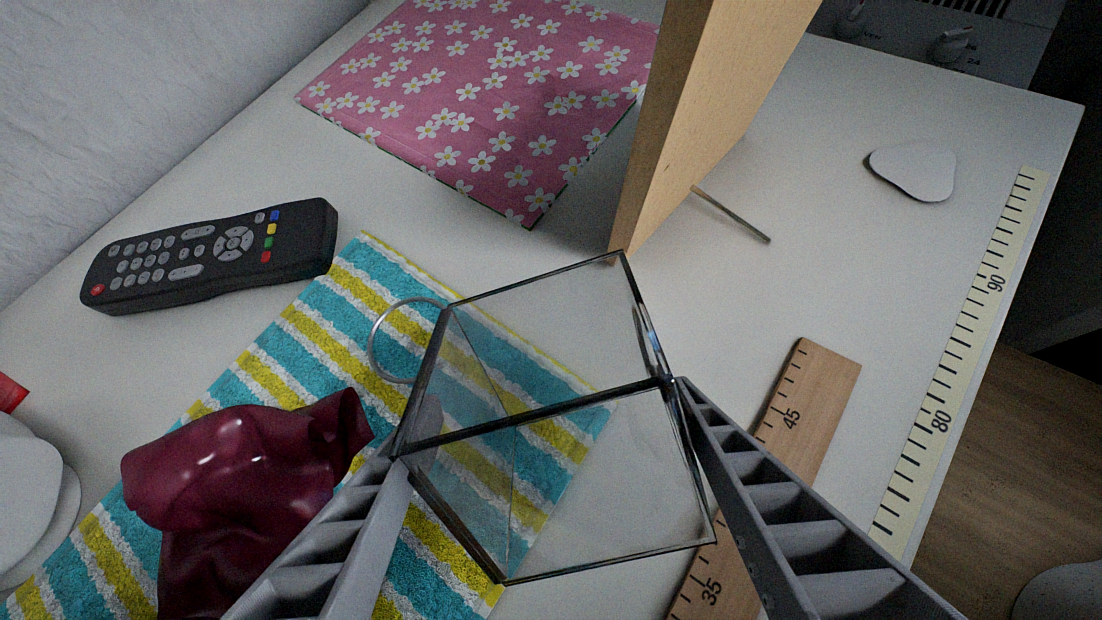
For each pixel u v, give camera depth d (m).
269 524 0.245
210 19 0.398
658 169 0.202
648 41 0.390
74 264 0.381
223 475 0.241
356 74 0.429
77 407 0.318
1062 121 0.305
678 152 0.211
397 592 0.234
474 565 0.235
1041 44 0.461
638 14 0.419
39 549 0.264
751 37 0.177
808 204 0.305
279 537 0.248
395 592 0.235
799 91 0.350
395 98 0.406
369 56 0.439
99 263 0.341
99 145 0.379
